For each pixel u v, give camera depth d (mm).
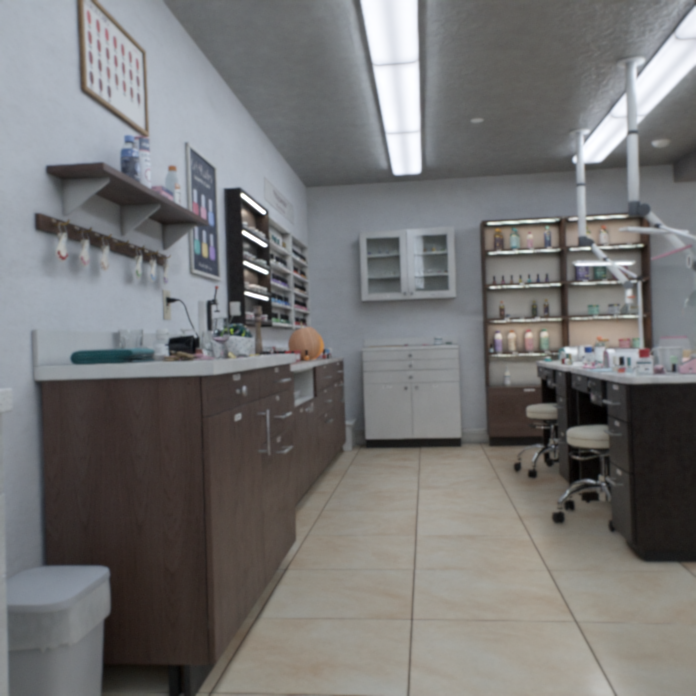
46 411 1980
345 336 6746
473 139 5374
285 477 2929
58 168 2080
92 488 1966
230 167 4104
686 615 2432
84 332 2243
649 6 3328
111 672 2142
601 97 4548
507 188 6576
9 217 1895
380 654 2193
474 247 6610
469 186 6614
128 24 2727
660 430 2984
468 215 6616
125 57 2668
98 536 1965
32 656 1562
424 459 5784
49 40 2139
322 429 4927
